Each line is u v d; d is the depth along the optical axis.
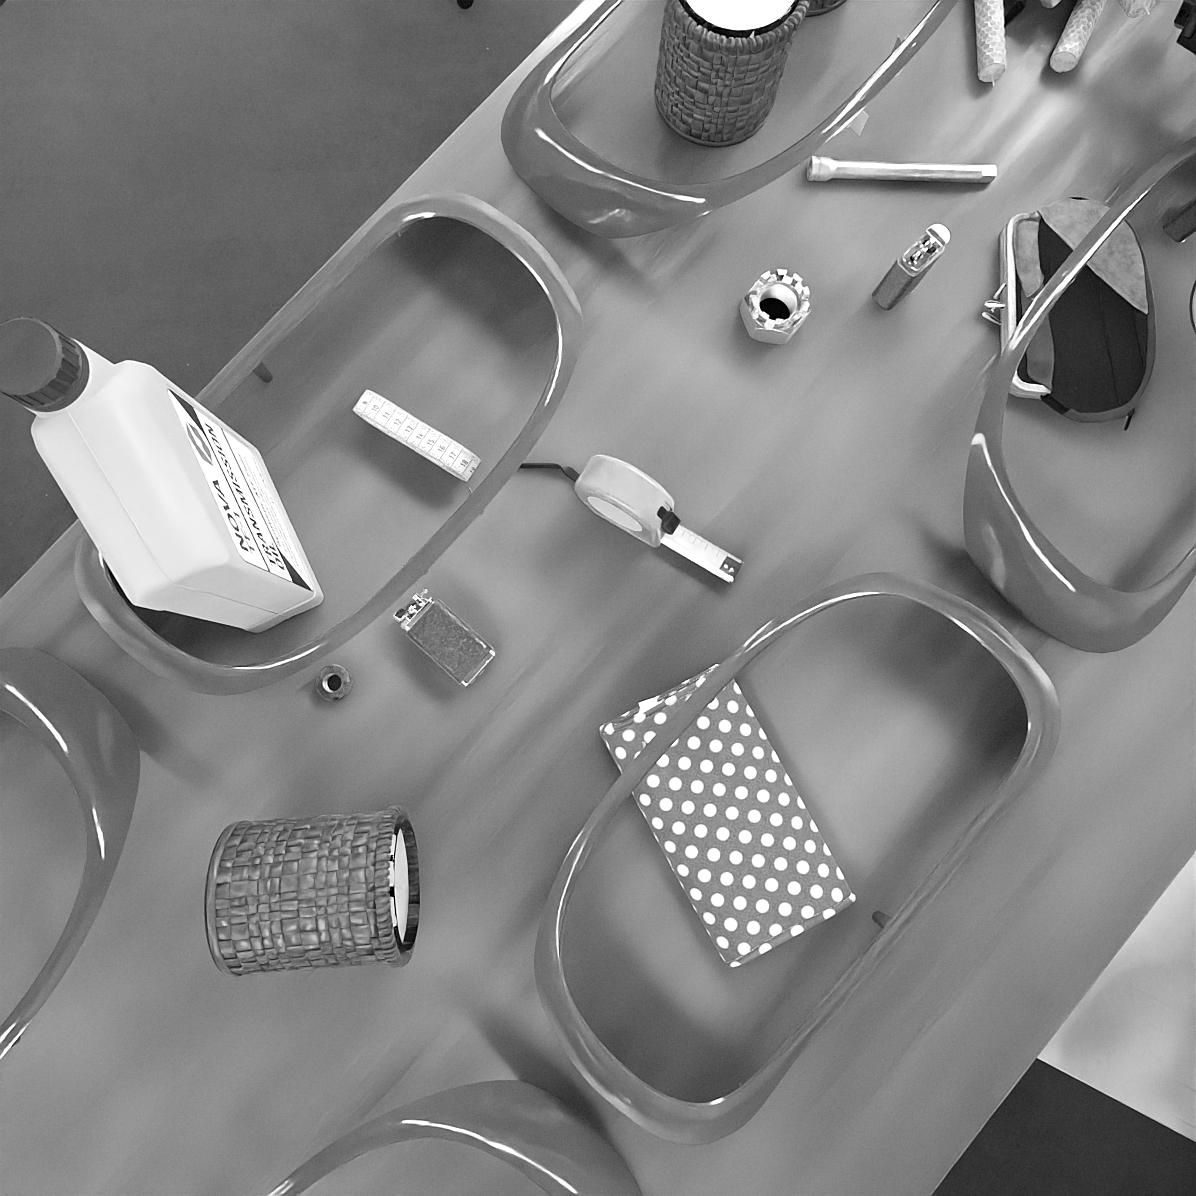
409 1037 0.622
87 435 0.438
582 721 0.650
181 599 0.494
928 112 0.711
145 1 1.565
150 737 0.649
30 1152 0.613
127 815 0.608
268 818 0.642
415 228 0.699
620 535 0.667
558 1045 0.621
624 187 0.657
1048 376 0.664
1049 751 0.629
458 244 0.697
